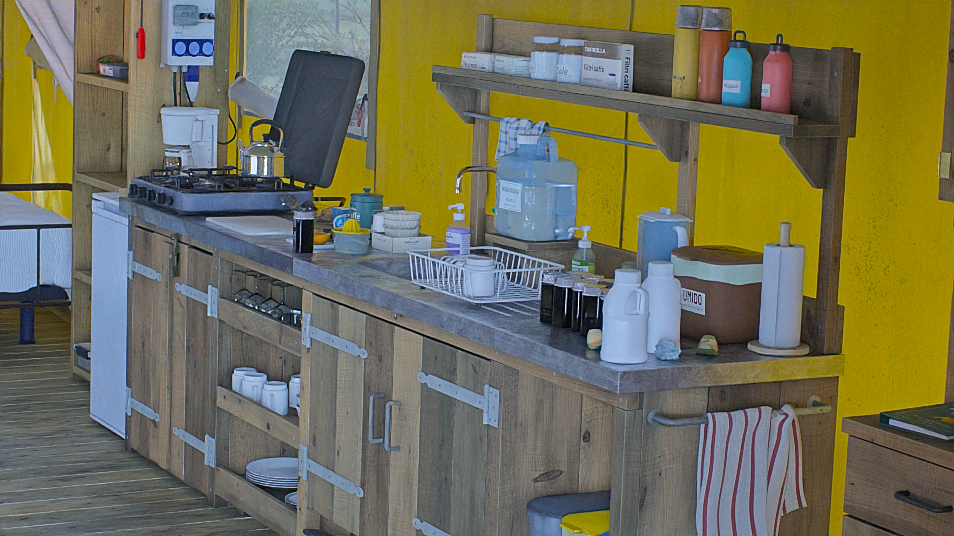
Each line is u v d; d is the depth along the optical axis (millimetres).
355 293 5660
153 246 7067
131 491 6837
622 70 5390
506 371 5046
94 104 8373
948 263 4631
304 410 6050
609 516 4969
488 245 6226
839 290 4964
